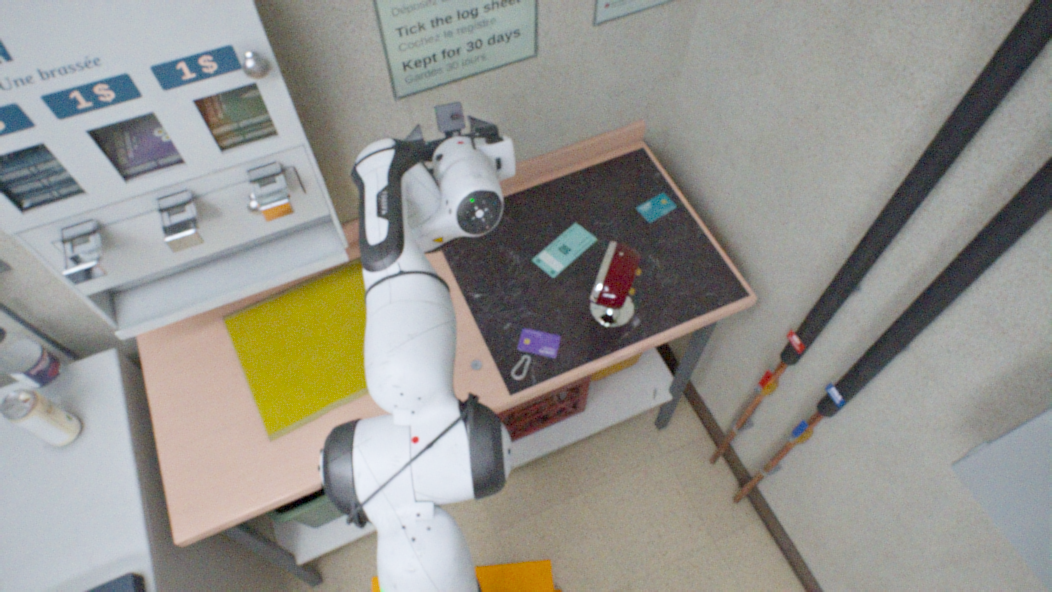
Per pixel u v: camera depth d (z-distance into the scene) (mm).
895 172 1188
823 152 1333
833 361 1548
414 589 741
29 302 1421
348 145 1436
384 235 859
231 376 1481
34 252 1079
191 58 926
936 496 1396
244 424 1426
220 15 896
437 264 1624
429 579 737
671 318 1544
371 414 1435
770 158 1493
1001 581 1315
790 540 2072
